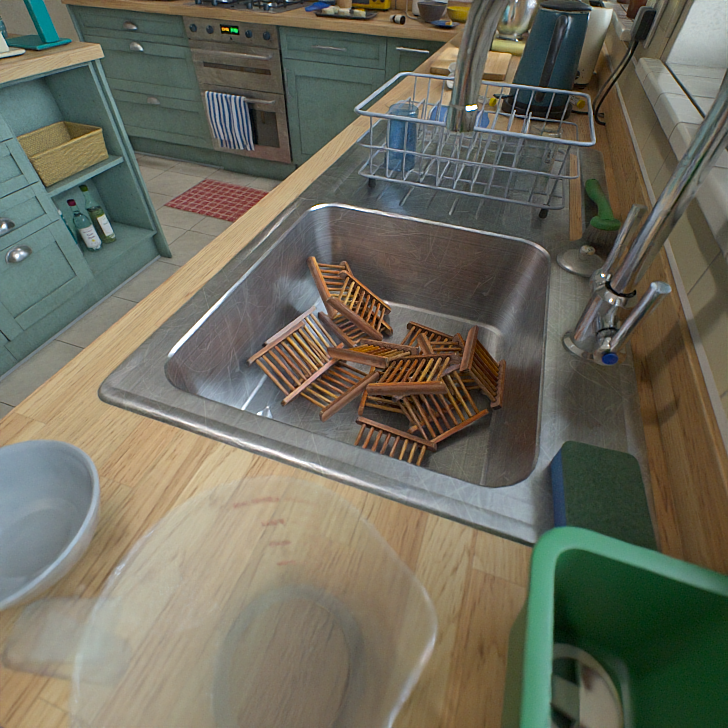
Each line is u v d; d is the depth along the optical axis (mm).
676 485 344
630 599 222
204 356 496
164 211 2515
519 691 208
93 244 1862
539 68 974
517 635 240
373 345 673
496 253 655
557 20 879
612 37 1349
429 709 247
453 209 696
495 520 323
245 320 564
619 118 898
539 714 162
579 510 299
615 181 791
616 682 255
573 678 256
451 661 263
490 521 323
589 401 412
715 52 726
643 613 227
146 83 2655
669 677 230
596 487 312
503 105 1081
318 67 2254
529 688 168
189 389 479
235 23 2221
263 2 2254
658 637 235
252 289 564
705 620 210
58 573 258
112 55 2600
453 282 715
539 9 938
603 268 461
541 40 947
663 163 601
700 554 294
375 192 738
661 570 201
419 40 2023
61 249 1596
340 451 363
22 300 1514
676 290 449
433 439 554
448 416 606
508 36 1608
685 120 511
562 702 239
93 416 383
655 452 376
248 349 587
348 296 686
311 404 613
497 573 300
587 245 570
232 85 2459
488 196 682
